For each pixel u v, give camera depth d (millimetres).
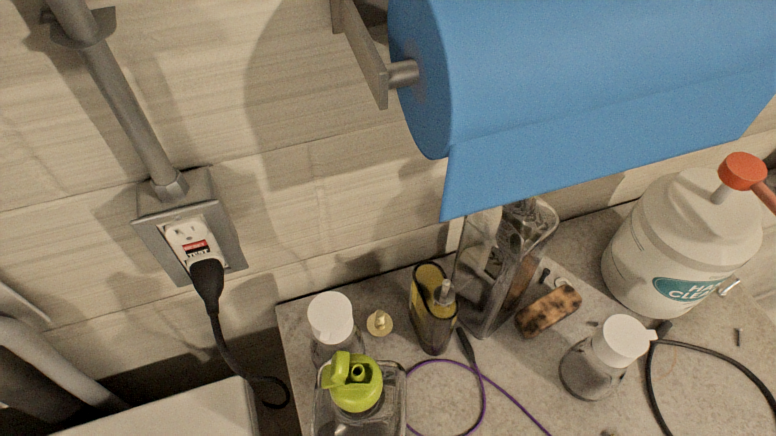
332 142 479
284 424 1156
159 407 606
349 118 461
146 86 370
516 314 646
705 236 549
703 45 311
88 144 392
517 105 293
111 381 714
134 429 592
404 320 674
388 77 313
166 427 594
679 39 303
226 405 609
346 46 398
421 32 294
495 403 615
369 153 509
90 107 368
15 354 526
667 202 577
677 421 606
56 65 336
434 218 651
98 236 477
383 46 410
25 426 738
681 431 600
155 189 403
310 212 555
